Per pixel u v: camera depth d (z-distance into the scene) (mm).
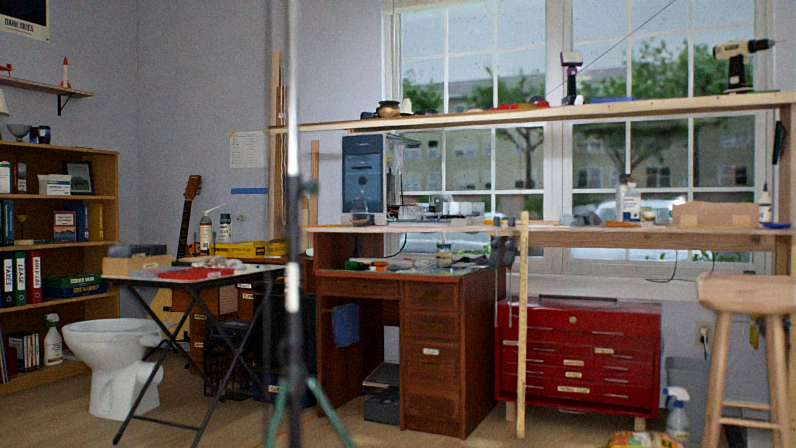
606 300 2560
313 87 3515
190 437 2449
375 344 3160
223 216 3574
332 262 2759
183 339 3618
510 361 2653
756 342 2319
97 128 3794
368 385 2980
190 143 3897
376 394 2735
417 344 2484
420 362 2460
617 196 2733
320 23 3486
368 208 2788
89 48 3732
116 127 3925
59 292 3303
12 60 3289
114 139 3912
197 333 3360
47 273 3472
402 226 2682
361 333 3019
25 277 3074
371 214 2782
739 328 2664
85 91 3530
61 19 3555
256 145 3686
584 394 2528
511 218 2531
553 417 2677
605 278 2869
